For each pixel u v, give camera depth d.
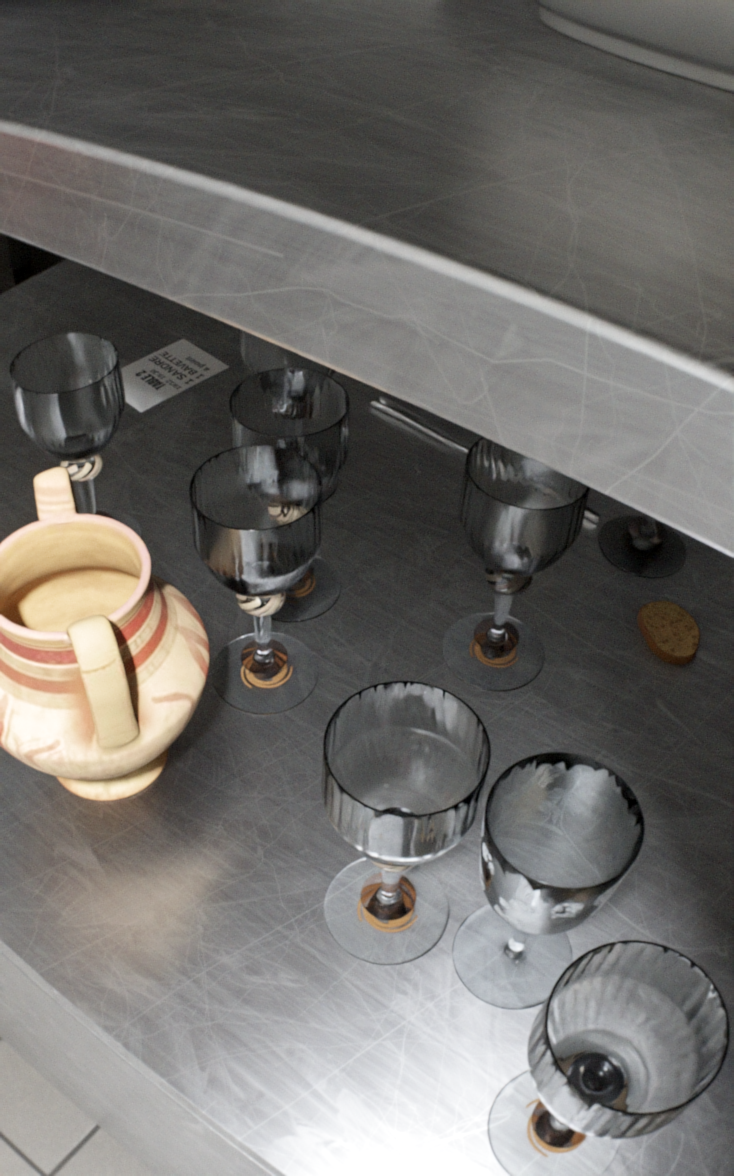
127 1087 0.670
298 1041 0.558
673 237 0.184
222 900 0.619
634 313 0.162
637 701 0.740
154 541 0.837
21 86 0.240
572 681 0.751
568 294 0.165
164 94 0.232
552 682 0.750
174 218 0.206
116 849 0.640
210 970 0.586
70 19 0.291
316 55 0.257
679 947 0.604
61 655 0.544
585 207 0.191
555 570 0.831
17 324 1.068
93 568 0.650
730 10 0.230
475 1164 0.509
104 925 0.602
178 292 0.219
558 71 0.257
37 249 3.032
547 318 0.166
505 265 0.171
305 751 0.700
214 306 0.215
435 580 0.818
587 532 0.864
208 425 0.947
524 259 0.173
